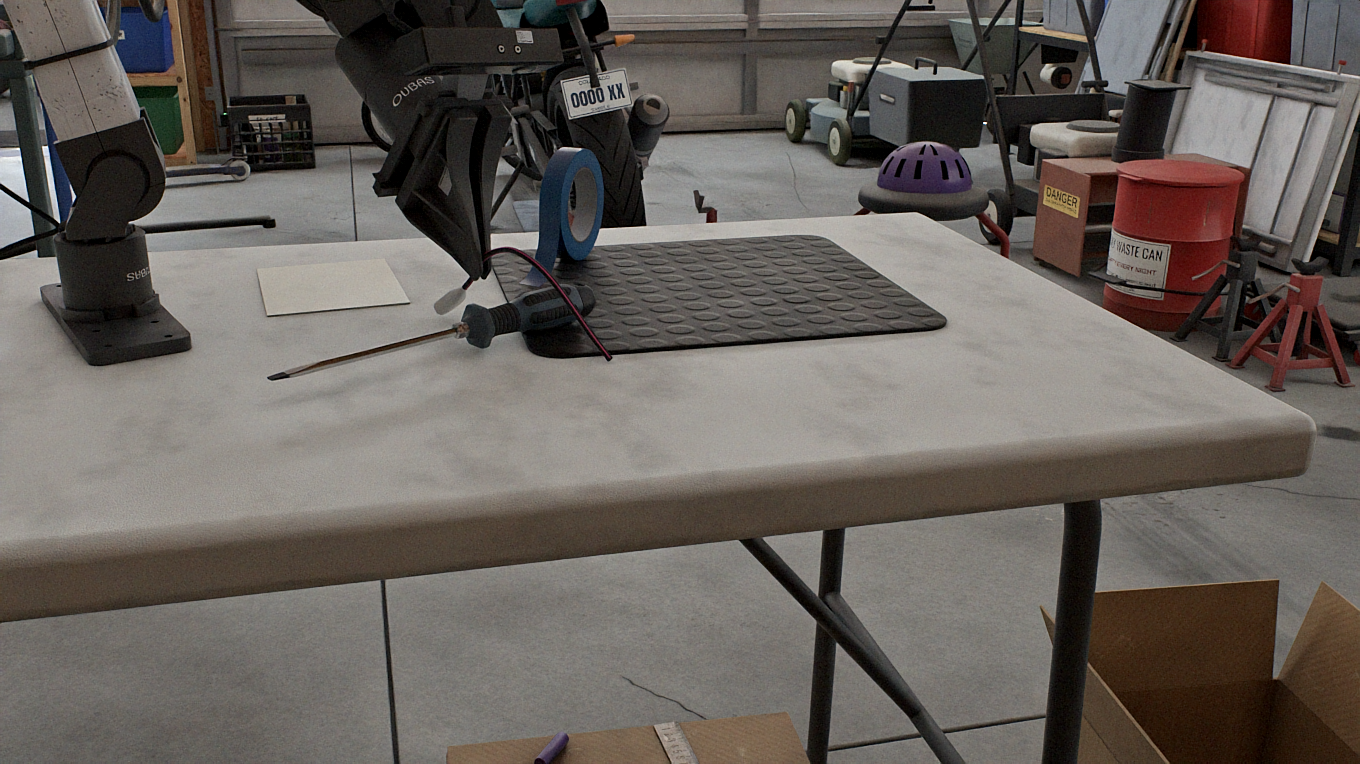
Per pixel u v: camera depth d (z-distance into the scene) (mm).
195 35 5643
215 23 5647
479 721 1736
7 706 1761
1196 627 1442
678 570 2137
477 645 1915
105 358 878
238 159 5556
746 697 1793
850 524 746
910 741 1700
